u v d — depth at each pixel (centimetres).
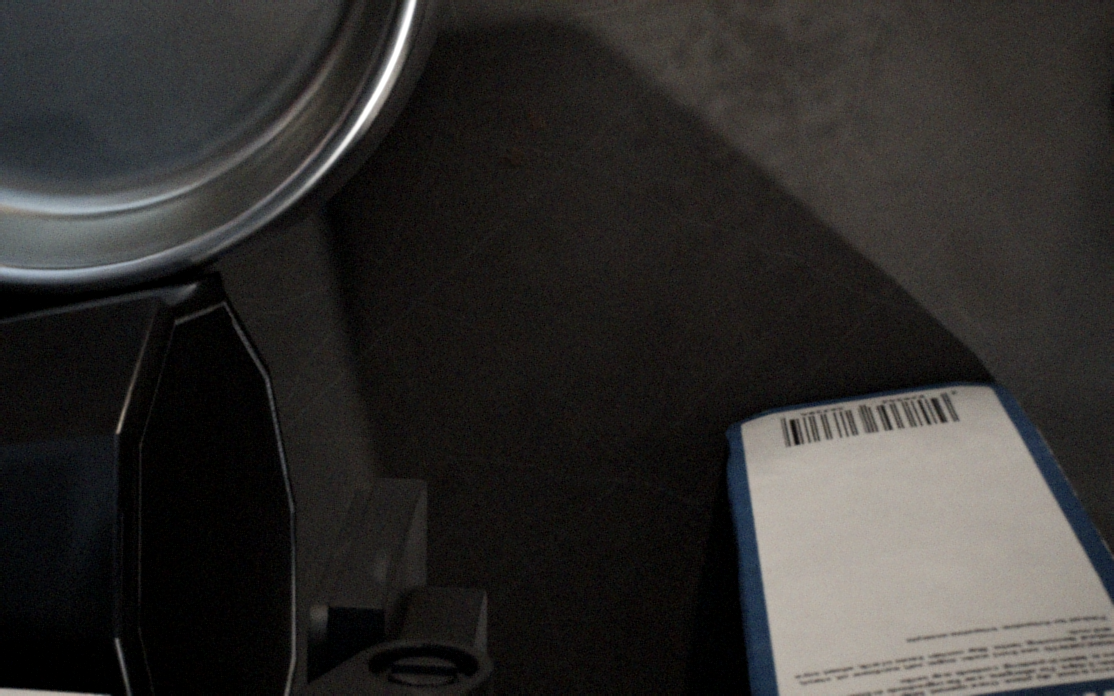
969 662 31.7
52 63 43.1
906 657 32.2
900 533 37.1
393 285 46.1
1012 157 44.3
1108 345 44.8
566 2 44.5
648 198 45.2
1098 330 44.8
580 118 45.0
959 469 39.7
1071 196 44.3
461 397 46.5
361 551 21.1
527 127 45.1
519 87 45.0
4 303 47.0
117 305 38.3
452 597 22.2
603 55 44.7
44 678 35.8
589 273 45.6
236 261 42.0
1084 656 31.2
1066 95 43.9
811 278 45.2
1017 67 43.9
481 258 45.8
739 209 45.0
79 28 42.9
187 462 38.6
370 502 22.5
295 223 41.6
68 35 42.9
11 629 35.7
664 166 45.0
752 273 45.3
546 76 44.9
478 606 22.0
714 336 45.6
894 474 40.1
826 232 44.9
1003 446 40.5
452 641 19.7
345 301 46.3
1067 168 44.2
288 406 46.9
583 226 45.4
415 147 45.4
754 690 32.3
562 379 46.2
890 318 45.2
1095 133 44.0
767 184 44.9
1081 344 44.9
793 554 37.2
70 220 43.3
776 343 45.5
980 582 34.4
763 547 37.8
